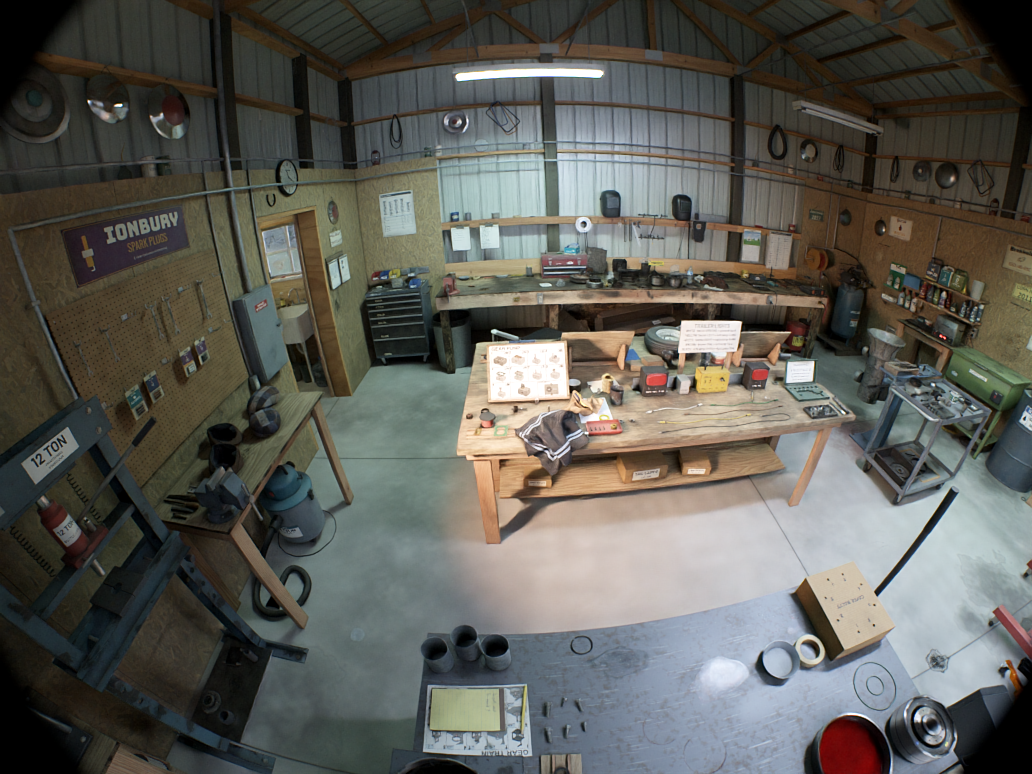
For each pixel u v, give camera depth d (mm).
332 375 4012
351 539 2392
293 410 2160
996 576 1302
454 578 2144
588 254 4546
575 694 846
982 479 2054
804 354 4495
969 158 2221
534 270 4672
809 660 768
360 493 2799
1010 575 1256
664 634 982
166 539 1150
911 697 564
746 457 2598
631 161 3968
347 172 3814
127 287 1220
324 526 2481
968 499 1928
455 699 835
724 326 2162
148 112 1152
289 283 4423
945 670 1011
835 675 715
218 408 1966
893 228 3593
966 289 2606
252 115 2141
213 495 1287
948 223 2685
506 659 906
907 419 3050
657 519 2462
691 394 2205
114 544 1063
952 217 2608
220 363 1977
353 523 2523
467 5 3112
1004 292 2116
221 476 1338
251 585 1959
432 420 3667
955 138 2313
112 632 706
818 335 4944
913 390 2003
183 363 1600
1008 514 1652
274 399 2198
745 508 2432
